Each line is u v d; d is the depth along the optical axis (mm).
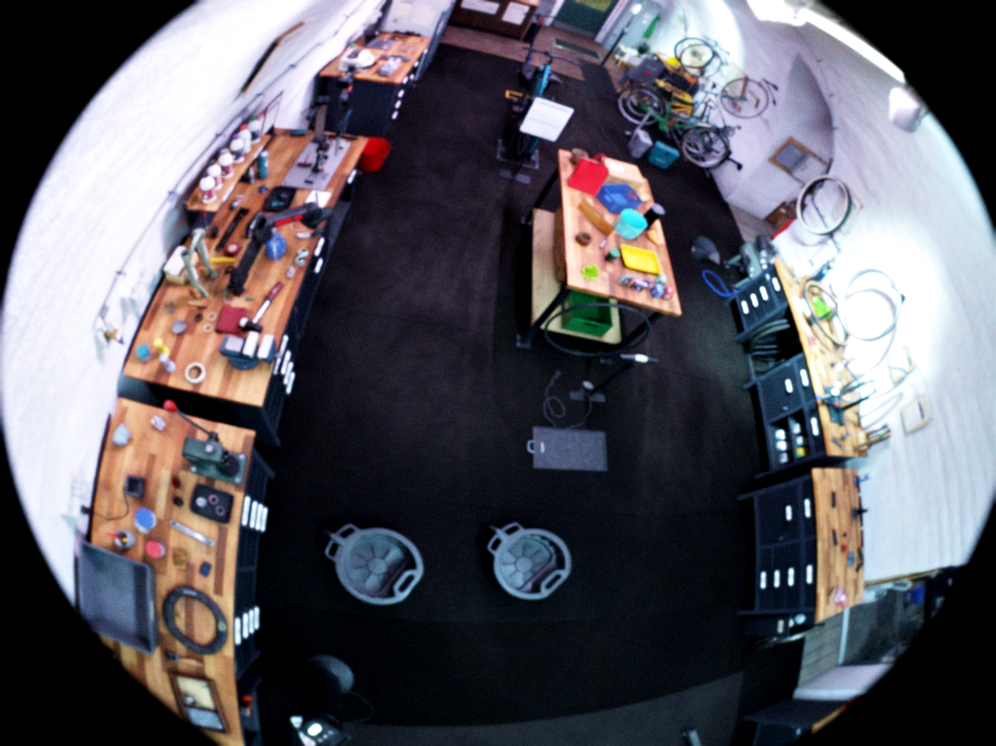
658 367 3566
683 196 5051
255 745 1161
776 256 4350
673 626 2578
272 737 1455
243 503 1618
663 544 2865
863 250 3057
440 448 2709
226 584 1291
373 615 2111
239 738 924
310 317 2808
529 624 2345
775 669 2580
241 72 1316
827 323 3439
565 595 2502
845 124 2601
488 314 3264
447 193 3719
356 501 2398
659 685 2321
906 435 2482
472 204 3746
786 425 3499
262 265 1944
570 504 2802
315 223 1820
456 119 4343
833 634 2904
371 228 3292
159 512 1308
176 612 1140
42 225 394
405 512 2462
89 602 915
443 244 3434
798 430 3159
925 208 1862
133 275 1410
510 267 3537
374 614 2116
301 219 1735
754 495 3069
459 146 4105
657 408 3375
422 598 2249
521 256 3630
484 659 2158
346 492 2402
